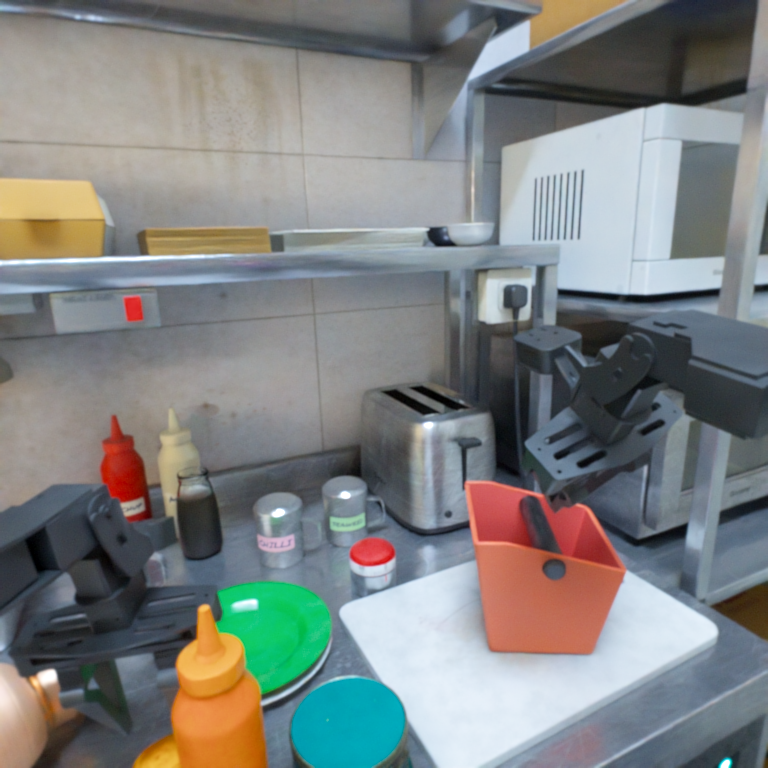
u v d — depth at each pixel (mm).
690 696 548
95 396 883
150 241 598
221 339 946
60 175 796
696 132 755
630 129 769
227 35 840
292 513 773
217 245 631
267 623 646
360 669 597
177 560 817
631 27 769
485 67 1038
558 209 916
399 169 1012
